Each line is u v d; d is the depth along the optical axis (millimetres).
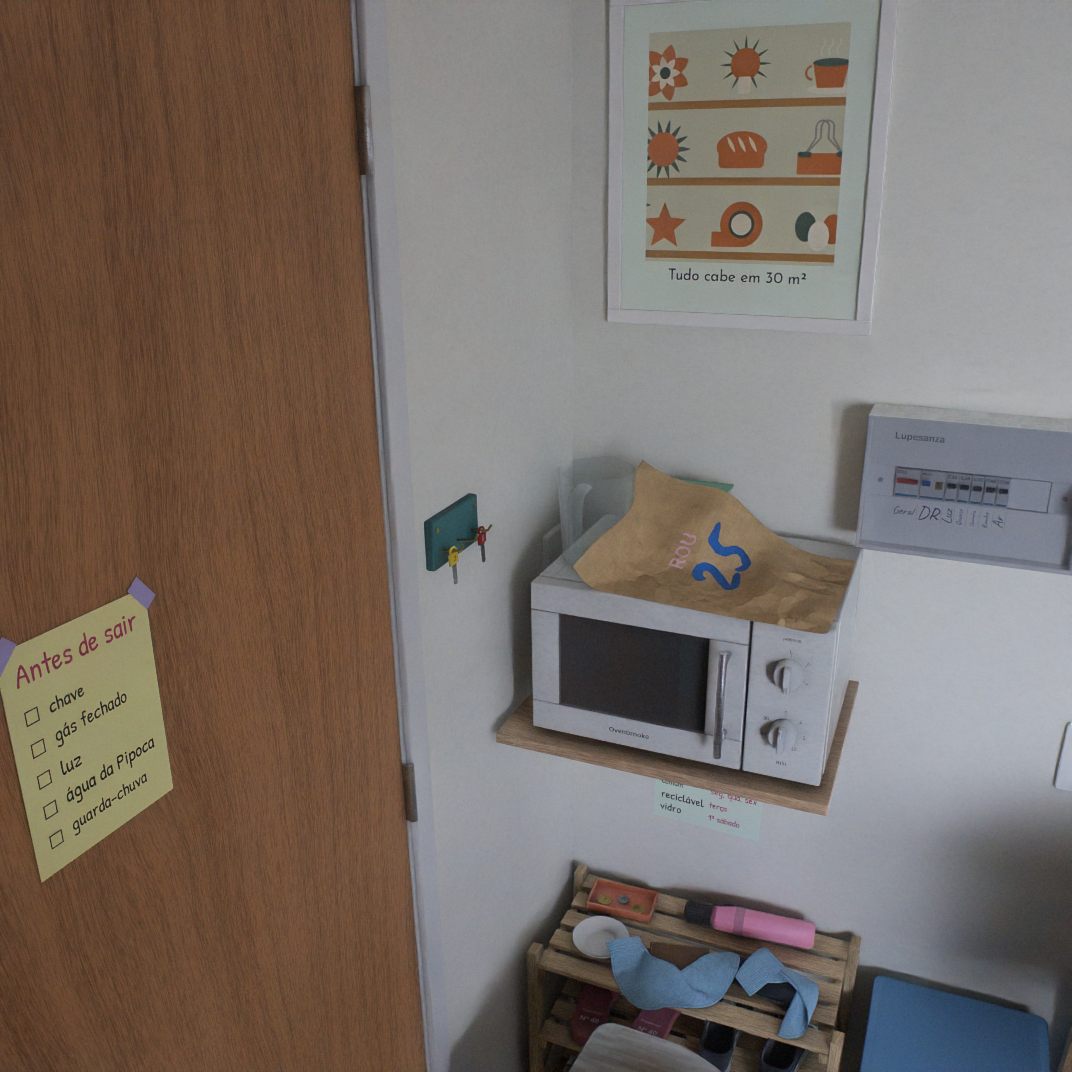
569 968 1761
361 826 1214
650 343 1611
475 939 1604
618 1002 1906
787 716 1333
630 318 1591
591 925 1842
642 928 2028
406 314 1160
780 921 1796
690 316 1550
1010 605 1514
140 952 871
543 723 1504
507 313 1416
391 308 1109
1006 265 1363
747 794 1377
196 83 802
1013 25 1263
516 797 1694
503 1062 1808
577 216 1590
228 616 932
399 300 1122
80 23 689
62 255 705
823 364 1511
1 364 670
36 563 719
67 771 768
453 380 1290
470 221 1276
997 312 1387
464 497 1353
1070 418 1393
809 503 1592
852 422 1522
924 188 1373
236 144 857
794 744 1342
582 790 1971
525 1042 1912
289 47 903
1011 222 1342
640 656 1405
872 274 1421
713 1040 1792
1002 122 1306
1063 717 1536
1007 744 1588
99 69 710
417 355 1196
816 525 1599
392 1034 1365
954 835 1678
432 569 1282
